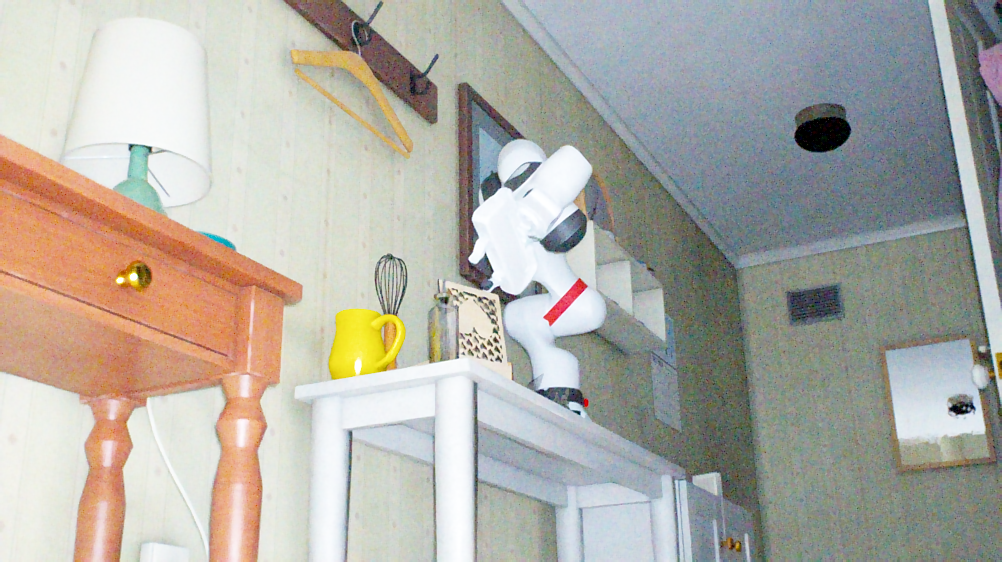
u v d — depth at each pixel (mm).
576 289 2583
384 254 2319
